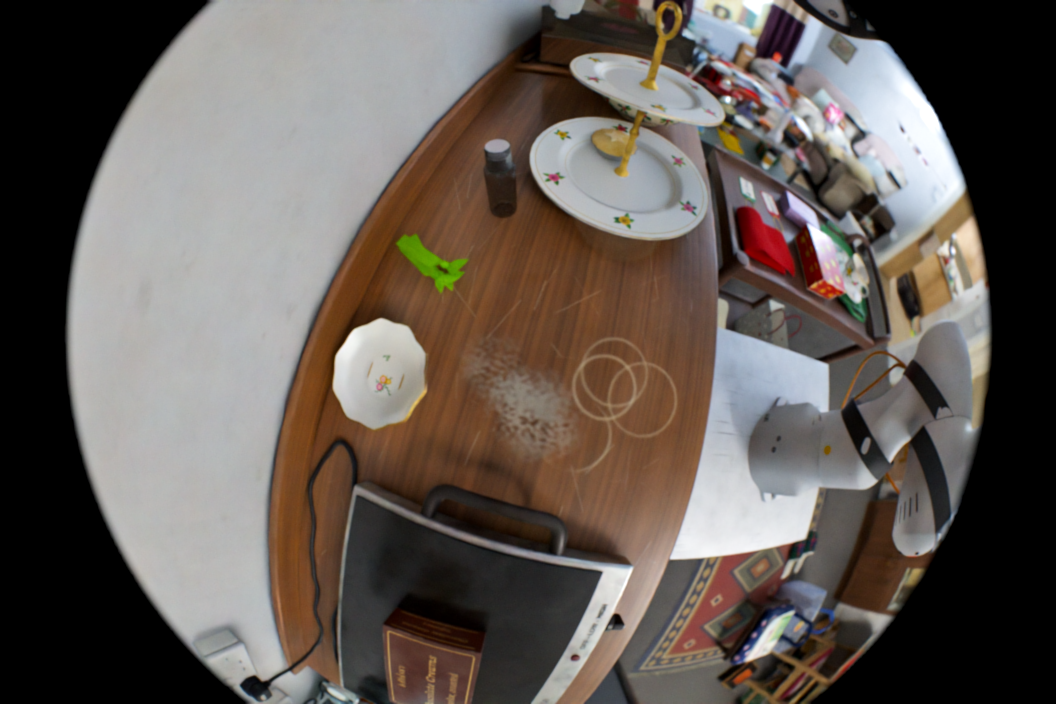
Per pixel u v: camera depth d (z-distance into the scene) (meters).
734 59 2.164
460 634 0.156
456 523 0.218
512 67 0.446
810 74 1.269
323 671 0.125
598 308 0.300
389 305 0.302
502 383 0.278
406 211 0.334
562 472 0.253
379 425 0.242
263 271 0.178
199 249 0.104
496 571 0.190
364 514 0.201
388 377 0.273
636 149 0.332
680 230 0.294
